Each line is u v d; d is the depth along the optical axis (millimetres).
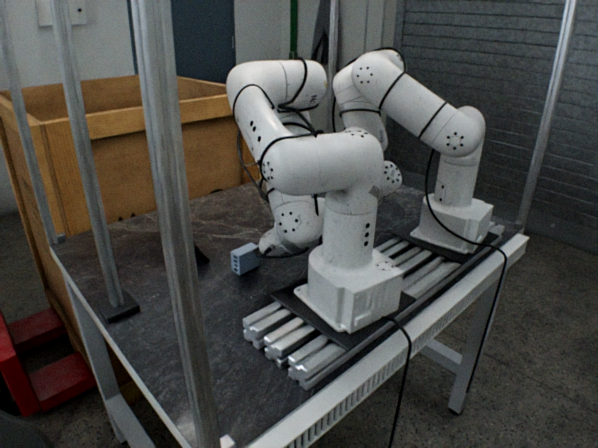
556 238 2499
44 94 1516
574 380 1485
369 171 560
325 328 622
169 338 657
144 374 586
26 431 842
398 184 910
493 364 1573
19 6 2320
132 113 1050
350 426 1320
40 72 2541
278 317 653
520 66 2359
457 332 1745
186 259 339
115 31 2791
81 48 2672
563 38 849
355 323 606
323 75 676
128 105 1772
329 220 607
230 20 3407
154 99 272
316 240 720
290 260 886
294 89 656
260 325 634
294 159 513
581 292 2012
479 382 1490
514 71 2393
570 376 1505
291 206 673
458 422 1332
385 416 1357
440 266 812
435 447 1247
